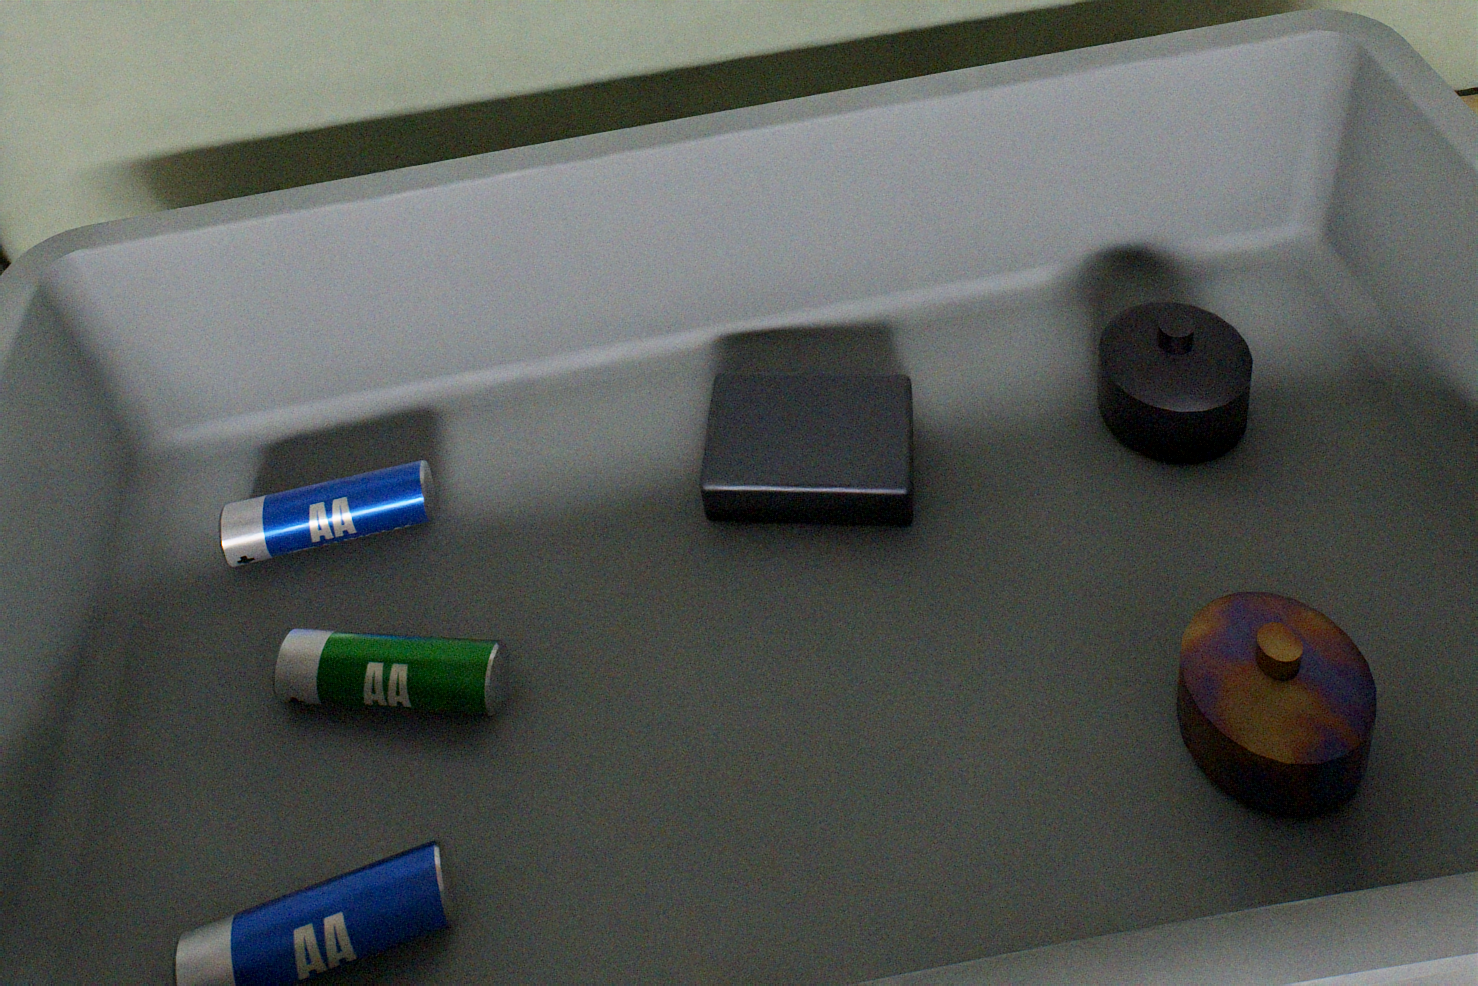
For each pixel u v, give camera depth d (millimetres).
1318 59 391
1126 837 295
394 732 330
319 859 310
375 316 394
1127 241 412
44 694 330
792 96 450
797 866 298
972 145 391
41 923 307
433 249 386
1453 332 356
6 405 341
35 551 339
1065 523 353
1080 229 408
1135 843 294
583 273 395
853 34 439
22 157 435
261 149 442
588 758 320
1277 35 387
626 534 364
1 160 435
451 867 306
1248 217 413
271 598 362
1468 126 351
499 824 311
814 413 370
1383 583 332
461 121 443
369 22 421
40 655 332
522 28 427
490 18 424
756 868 298
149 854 316
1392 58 375
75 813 324
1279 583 335
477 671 324
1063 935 283
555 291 397
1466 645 319
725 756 317
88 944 304
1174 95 391
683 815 308
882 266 406
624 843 305
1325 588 333
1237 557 341
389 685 327
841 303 410
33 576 336
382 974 291
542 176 380
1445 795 296
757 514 359
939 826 301
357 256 384
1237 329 394
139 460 396
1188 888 287
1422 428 363
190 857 314
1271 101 395
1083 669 323
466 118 443
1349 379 378
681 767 316
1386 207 378
